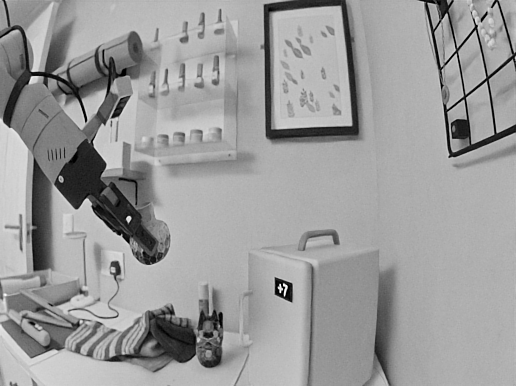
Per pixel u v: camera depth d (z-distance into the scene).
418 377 0.343
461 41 0.225
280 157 0.772
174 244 0.850
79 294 0.918
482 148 0.209
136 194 0.895
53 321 0.614
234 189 0.804
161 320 0.634
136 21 0.960
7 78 0.200
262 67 0.800
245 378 0.527
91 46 1.035
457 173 0.269
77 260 0.984
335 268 0.398
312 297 0.376
